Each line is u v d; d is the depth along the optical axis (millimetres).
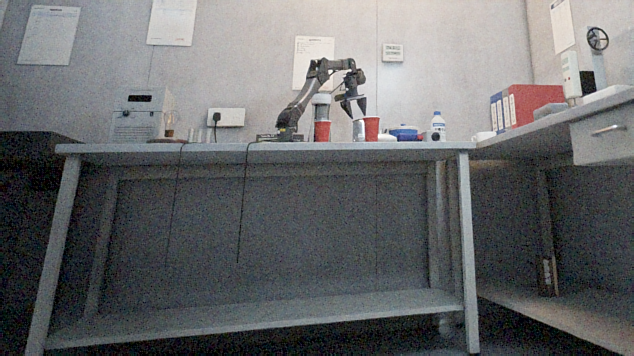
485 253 2756
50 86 2503
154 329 1879
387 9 3111
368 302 2248
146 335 1816
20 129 2409
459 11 3235
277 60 2832
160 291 2329
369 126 2230
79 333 1863
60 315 2208
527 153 2611
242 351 2228
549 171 2938
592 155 1484
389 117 2881
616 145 1380
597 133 1408
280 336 2385
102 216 2311
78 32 2621
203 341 2305
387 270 2602
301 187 2635
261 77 2778
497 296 2267
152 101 2233
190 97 2650
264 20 2892
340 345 2261
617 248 2308
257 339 2358
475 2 3288
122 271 2318
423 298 2292
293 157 2349
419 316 2566
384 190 2736
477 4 3286
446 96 3013
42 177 2365
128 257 2342
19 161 1896
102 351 2202
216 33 2798
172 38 2725
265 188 2590
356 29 3015
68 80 2533
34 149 1867
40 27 2580
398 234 2676
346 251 2584
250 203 2549
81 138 2460
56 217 1821
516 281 2679
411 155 2475
